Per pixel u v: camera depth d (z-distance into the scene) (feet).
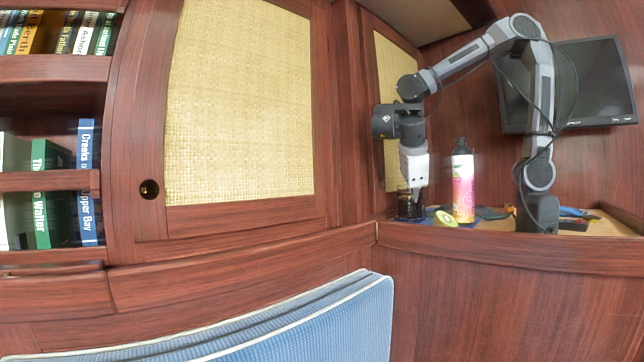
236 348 0.763
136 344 0.647
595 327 0.558
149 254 0.979
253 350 0.794
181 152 1.093
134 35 0.889
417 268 1.429
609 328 0.493
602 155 1.351
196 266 0.844
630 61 0.935
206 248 1.199
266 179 1.446
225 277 0.926
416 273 1.433
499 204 2.255
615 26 0.962
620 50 0.876
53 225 0.762
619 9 0.854
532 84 1.059
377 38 2.088
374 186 1.899
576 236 0.709
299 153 1.626
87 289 0.529
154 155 0.976
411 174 1.552
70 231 1.001
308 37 1.693
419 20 2.271
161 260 1.021
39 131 0.929
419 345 1.377
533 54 0.970
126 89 0.900
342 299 1.192
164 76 0.990
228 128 1.277
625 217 0.813
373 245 1.715
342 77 1.907
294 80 1.601
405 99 1.409
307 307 1.118
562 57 1.361
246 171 1.354
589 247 0.646
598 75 1.116
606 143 1.307
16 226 0.595
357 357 1.220
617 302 0.495
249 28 1.344
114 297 0.601
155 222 0.970
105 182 0.844
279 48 1.511
